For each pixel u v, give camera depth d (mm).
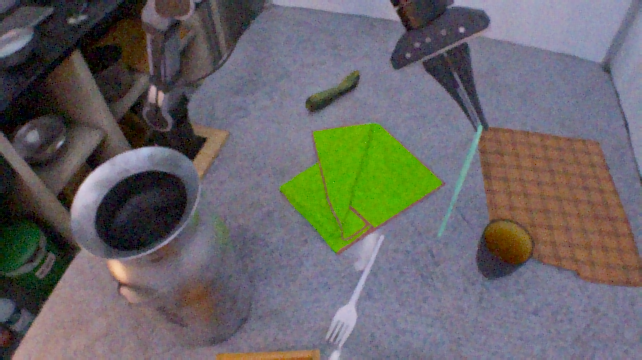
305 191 774
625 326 586
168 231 606
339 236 699
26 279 1265
